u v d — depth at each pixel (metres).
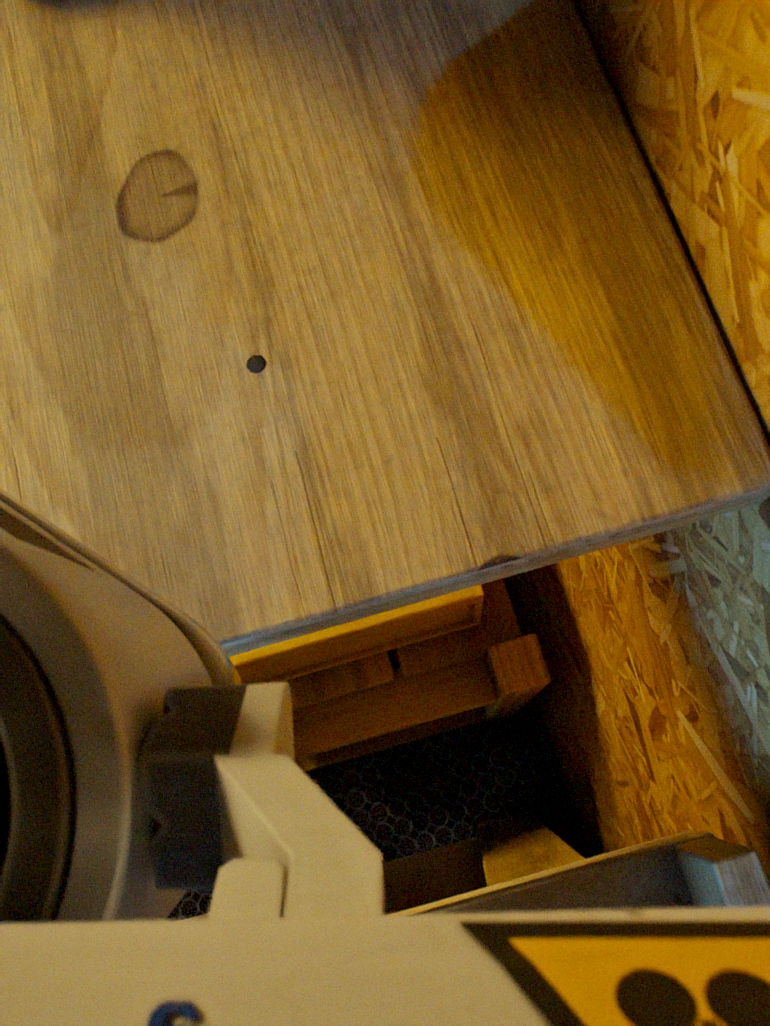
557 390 0.277
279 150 0.313
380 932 0.057
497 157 0.303
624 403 0.274
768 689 0.332
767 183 0.229
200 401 0.288
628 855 0.377
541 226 0.294
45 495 0.284
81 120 0.325
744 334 0.267
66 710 0.088
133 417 0.289
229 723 0.096
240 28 0.330
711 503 0.263
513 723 1.277
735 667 0.362
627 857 0.375
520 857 0.726
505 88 0.311
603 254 0.289
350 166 0.308
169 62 0.328
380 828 1.245
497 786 1.255
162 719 0.097
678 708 0.471
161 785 0.091
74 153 0.321
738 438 0.267
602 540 0.267
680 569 0.397
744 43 0.221
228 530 0.275
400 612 0.656
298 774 0.086
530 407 0.276
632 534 0.271
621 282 0.286
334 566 0.268
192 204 0.310
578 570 0.638
